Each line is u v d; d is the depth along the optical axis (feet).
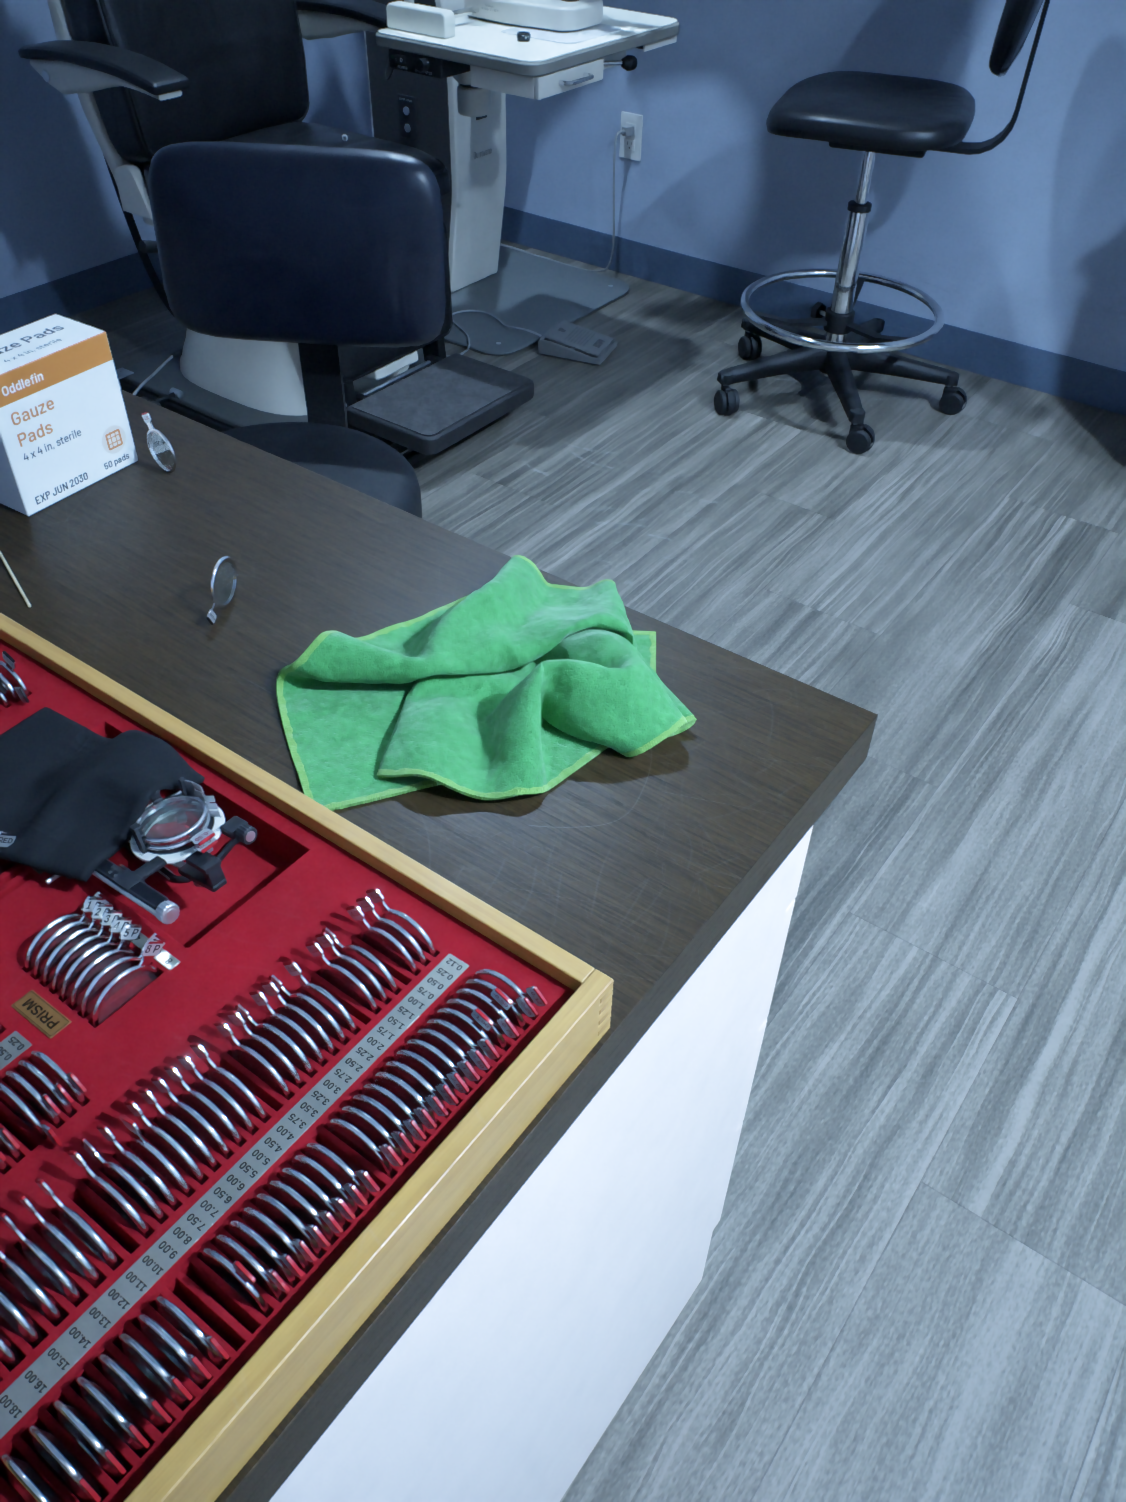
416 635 2.646
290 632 2.658
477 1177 1.661
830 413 9.050
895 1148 4.445
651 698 2.351
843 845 5.621
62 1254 1.543
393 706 2.453
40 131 9.276
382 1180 1.580
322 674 2.445
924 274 9.477
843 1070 4.694
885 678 6.595
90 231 9.969
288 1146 1.612
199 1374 1.379
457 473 8.230
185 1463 1.294
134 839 1.982
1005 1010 4.927
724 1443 3.679
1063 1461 3.661
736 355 9.818
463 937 1.892
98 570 2.828
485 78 7.319
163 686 2.505
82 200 9.797
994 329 9.381
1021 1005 4.948
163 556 2.879
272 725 2.418
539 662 2.562
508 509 7.880
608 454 8.484
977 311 9.384
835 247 9.796
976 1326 3.962
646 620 2.722
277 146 4.700
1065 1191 4.330
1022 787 5.951
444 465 8.312
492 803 2.261
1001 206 8.855
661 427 8.817
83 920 1.853
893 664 6.693
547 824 2.222
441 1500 2.360
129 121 7.602
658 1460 3.640
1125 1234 4.212
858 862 5.541
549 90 7.221
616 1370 3.411
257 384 8.474
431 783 2.286
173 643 2.618
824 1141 4.460
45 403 2.917
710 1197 3.500
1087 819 5.788
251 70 8.110
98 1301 1.452
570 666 2.333
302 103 8.552
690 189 10.293
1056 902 5.380
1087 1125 4.534
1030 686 6.568
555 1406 2.904
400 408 8.141
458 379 8.505
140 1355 1.362
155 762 2.074
